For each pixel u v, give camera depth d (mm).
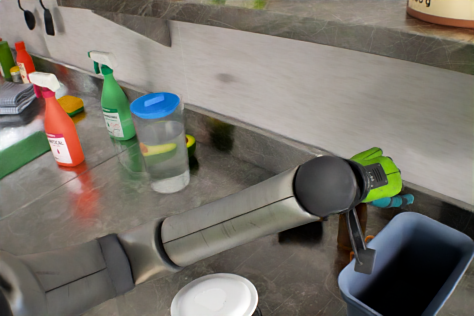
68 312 386
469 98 628
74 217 919
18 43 1577
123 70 1319
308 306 671
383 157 588
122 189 998
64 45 1543
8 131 1336
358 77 755
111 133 1207
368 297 615
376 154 589
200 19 620
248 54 917
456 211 706
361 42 459
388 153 785
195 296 537
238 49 931
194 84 1100
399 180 581
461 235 587
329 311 658
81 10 1333
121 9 750
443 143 696
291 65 849
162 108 863
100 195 984
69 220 911
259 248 795
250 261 768
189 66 1079
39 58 1713
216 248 515
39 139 1253
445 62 403
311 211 467
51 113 1030
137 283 558
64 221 909
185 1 627
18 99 1455
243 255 783
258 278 732
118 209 932
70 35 1470
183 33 1034
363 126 797
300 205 470
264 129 995
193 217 523
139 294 720
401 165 777
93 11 898
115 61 1092
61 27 1493
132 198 964
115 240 566
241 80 971
